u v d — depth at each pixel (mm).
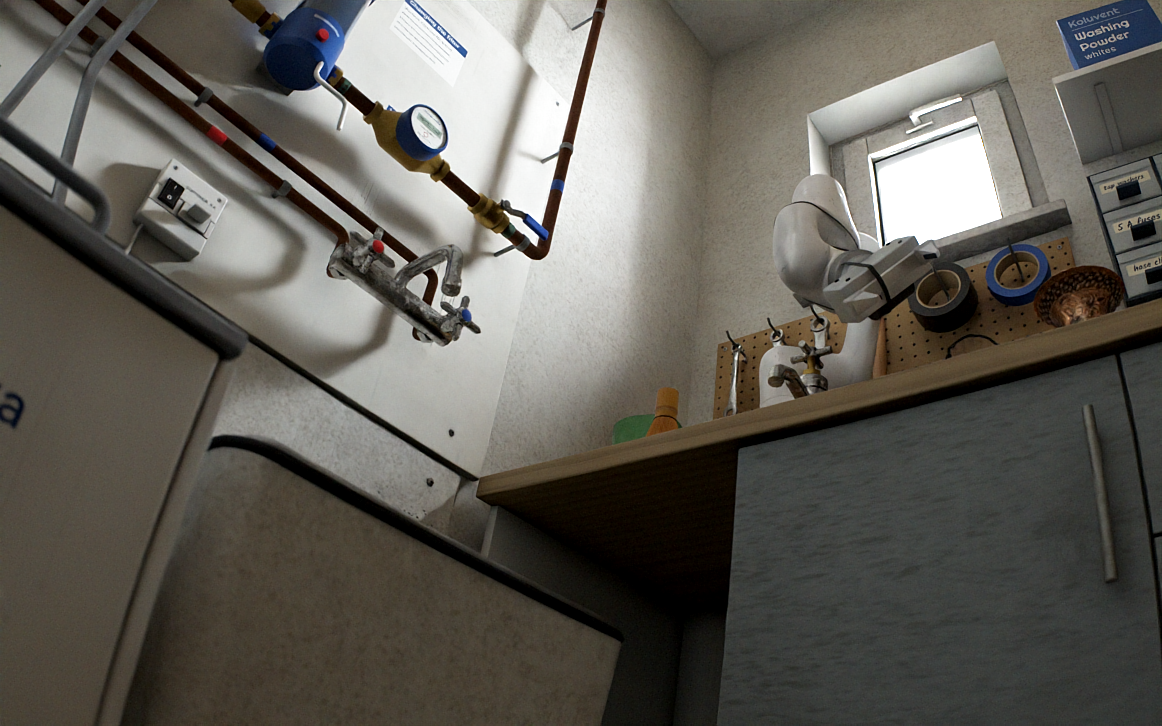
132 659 318
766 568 790
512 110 1429
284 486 546
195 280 872
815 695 686
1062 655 558
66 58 775
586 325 1477
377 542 597
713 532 1108
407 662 596
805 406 844
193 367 381
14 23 721
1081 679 537
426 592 622
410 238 1159
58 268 332
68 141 709
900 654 655
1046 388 682
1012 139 1585
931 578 672
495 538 1113
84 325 338
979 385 733
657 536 1147
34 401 311
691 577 1270
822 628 717
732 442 893
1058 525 615
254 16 936
